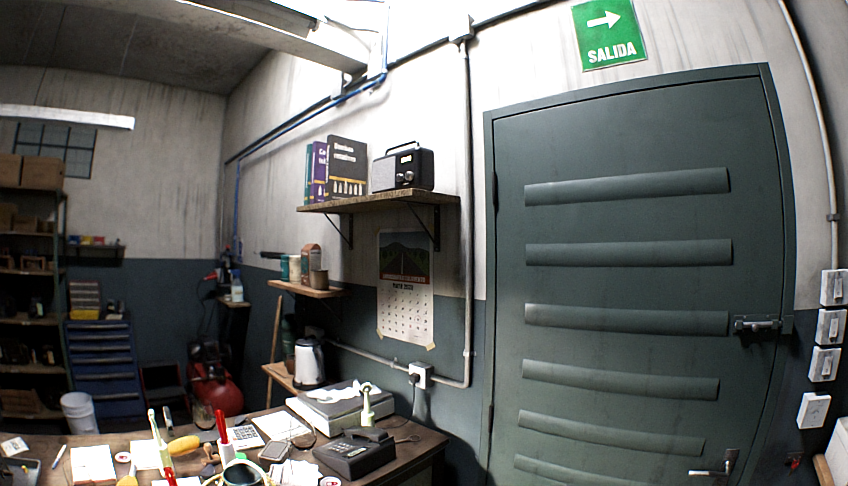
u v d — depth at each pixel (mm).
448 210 1178
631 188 779
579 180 879
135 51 2025
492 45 1076
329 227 1664
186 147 2938
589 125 861
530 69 982
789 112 474
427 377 1158
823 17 333
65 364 1563
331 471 829
